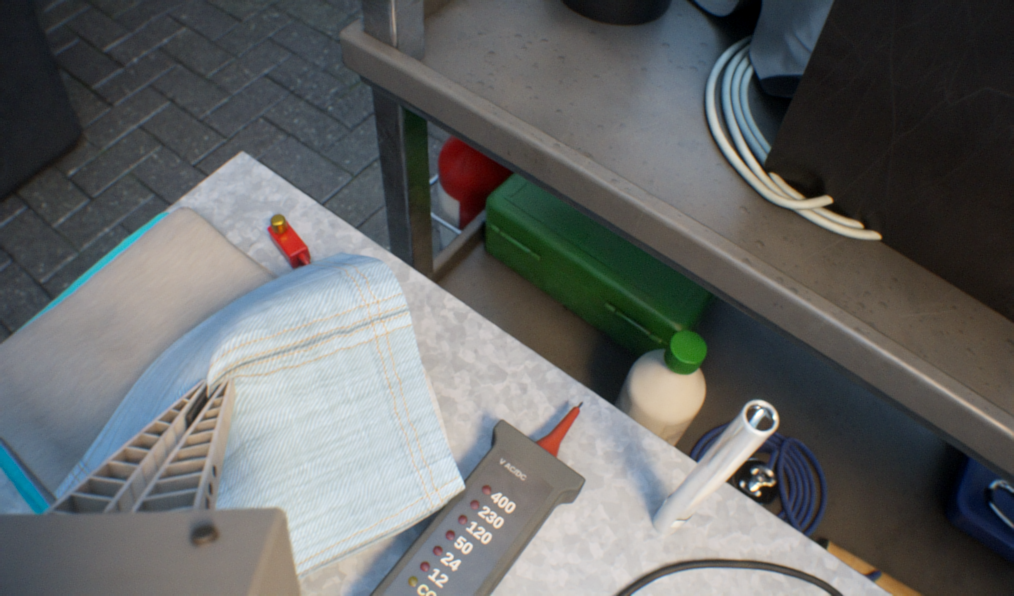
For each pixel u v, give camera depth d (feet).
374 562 1.210
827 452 2.381
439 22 1.684
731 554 1.250
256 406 0.993
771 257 1.364
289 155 5.174
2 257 4.571
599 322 2.534
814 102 1.228
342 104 5.486
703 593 1.211
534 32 1.683
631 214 1.338
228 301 1.402
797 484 2.301
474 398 1.386
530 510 1.189
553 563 1.227
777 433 2.391
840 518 2.258
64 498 0.664
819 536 2.224
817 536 2.223
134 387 1.174
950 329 1.300
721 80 1.633
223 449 0.815
